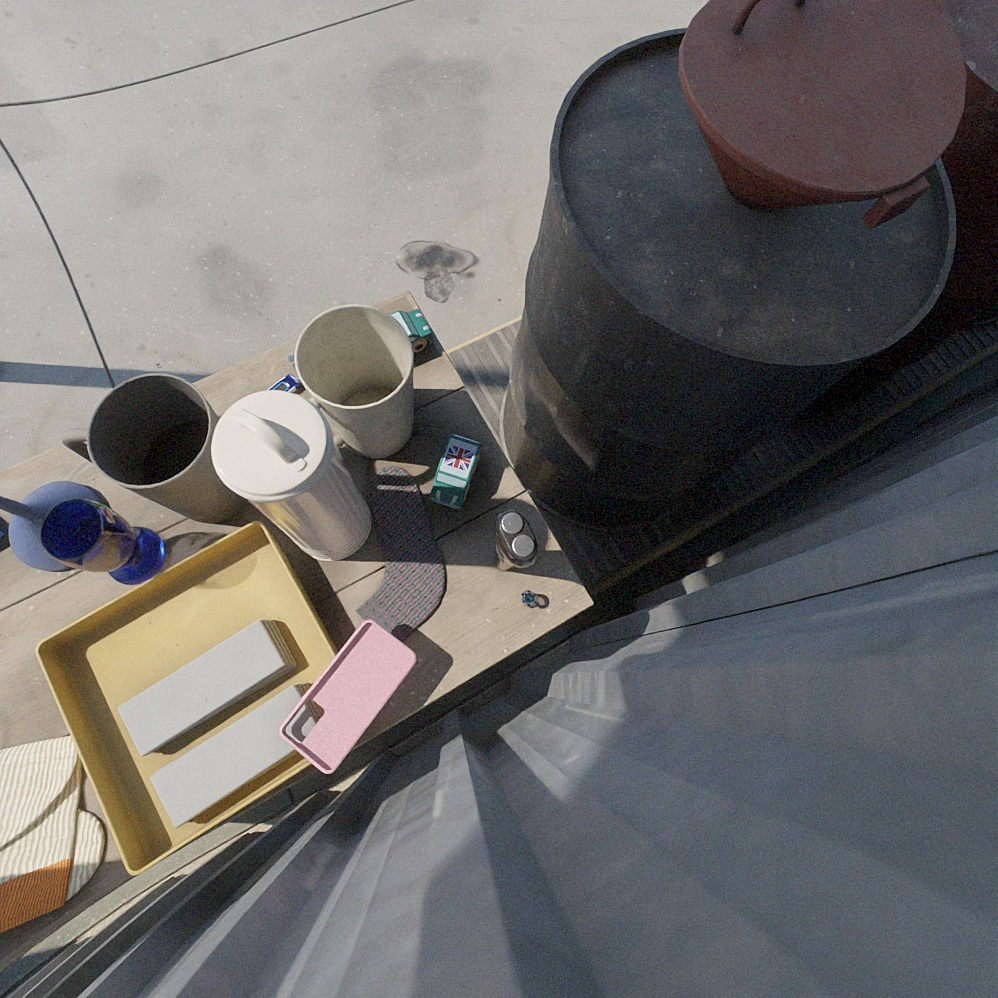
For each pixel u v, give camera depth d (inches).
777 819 8.20
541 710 33.40
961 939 5.27
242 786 27.59
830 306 30.86
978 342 73.04
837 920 5.94
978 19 37.48
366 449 32.03
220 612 30.48
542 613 31.96
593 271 29.99
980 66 36.60
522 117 85.82
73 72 81.60
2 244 73.32
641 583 67.42
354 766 59.74
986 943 5.16
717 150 26.78
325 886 20.73
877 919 5.73
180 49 84.61
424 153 82.47
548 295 36.93
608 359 34.52
